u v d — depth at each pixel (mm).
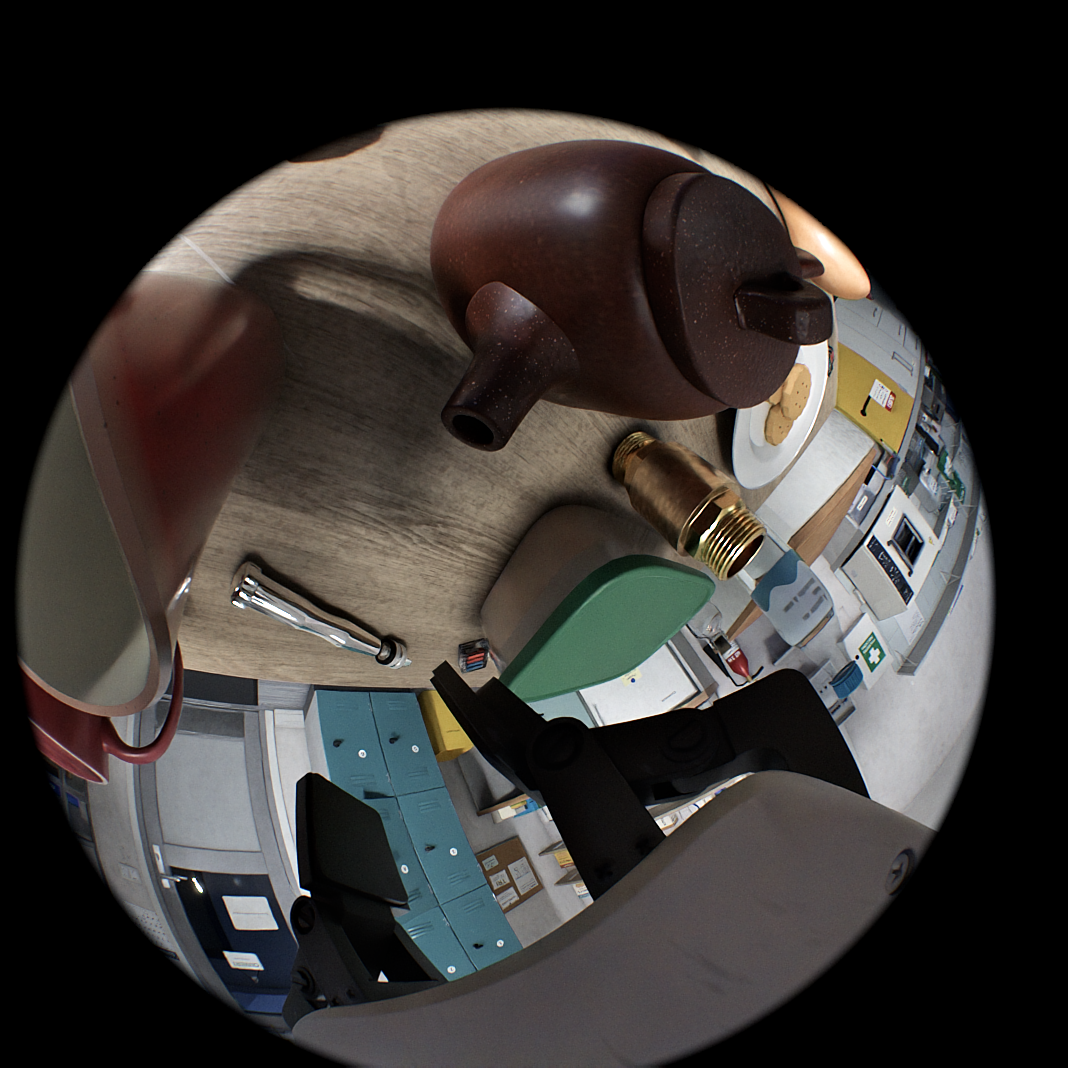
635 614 163
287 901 702
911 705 445
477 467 125
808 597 164
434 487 124
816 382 118
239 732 1195
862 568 721
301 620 123
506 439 51
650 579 137
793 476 409
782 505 396
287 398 69
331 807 62
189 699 1025
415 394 90
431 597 177
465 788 1974
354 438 93
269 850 865
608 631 165
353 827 63
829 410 178
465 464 122
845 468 358
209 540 87
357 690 1517
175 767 751
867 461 346
